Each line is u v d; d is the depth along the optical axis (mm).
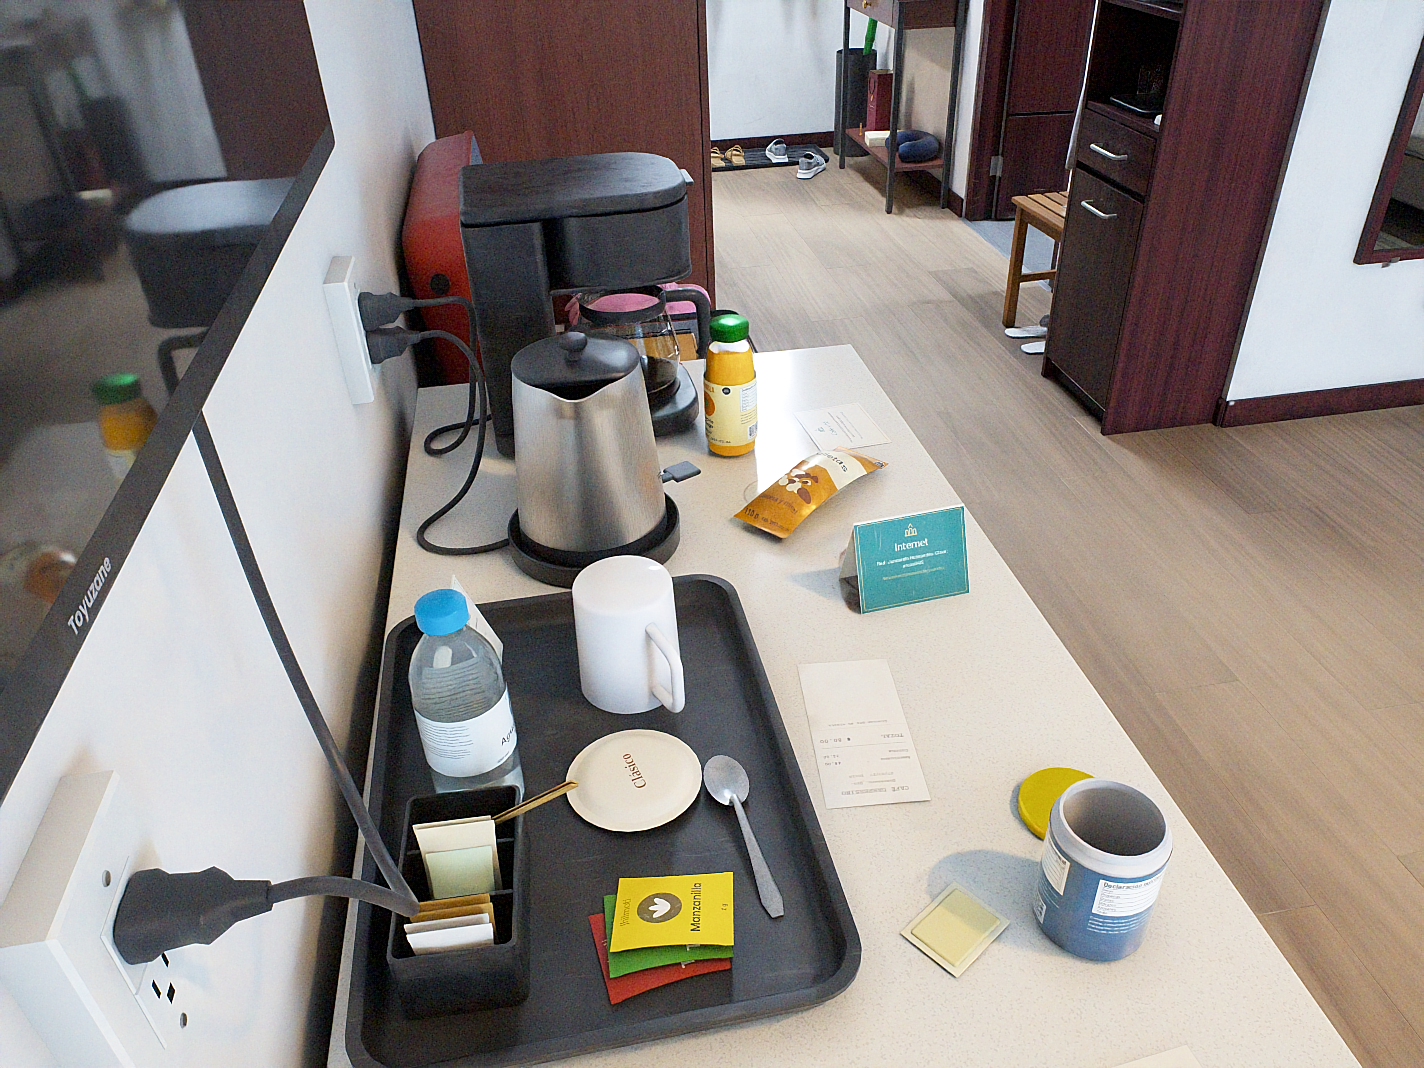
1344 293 2745
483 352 1067
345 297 932
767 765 749
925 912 648
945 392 3134
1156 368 2796
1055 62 4112
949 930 635
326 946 683
